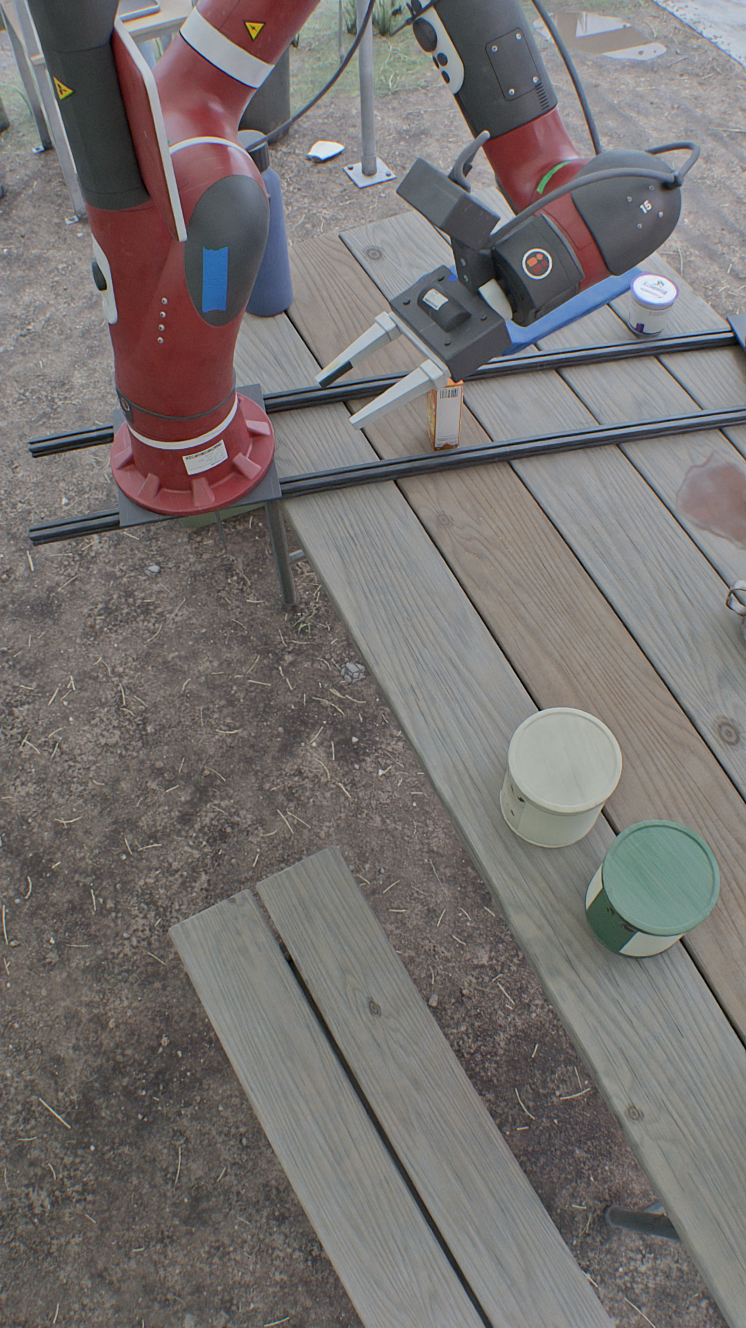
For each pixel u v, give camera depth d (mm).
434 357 774
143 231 886
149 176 794
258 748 1857
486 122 836
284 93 2734
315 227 2631
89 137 792
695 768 1024
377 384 1279
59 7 687
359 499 1210
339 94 2988
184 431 1093
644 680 1078
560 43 791
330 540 1180
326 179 2746
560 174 809
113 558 2082
